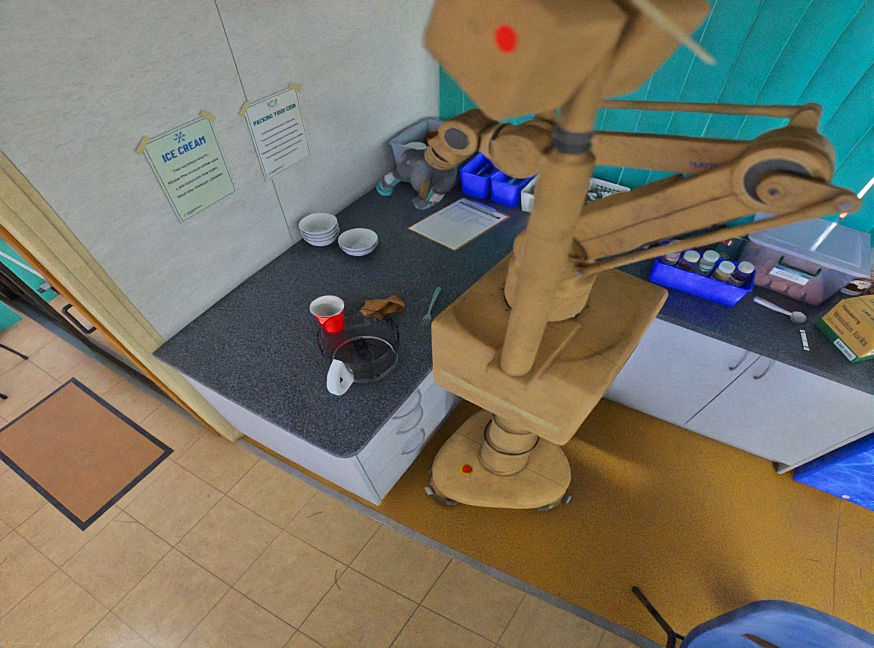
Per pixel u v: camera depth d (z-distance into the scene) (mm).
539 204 512
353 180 1893
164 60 1010
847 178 1496
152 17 939
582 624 1559
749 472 1953
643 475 1962
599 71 378
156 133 1093
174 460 1994
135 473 1938
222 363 1399
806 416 1591
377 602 1616
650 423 2138
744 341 1460
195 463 1988
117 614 1564
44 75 836
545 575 1684
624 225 683
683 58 1469
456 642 1524
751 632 1050
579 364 850
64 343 2440
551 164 463
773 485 1906
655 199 623
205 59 1093
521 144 665
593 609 1594
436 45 395
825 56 1261
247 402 1308
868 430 1491
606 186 1914
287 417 1278
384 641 1525
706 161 581
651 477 1954
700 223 610
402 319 1523
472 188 1949
